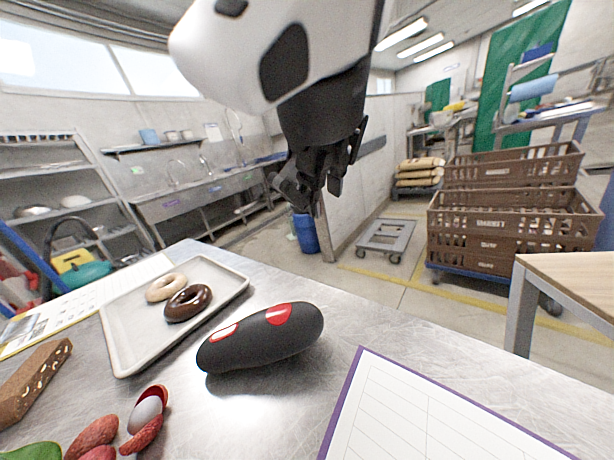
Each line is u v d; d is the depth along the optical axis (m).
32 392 0.357
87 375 0.374
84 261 2.211
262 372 0.298
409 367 0.264
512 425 0.211
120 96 2.887
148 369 0.350
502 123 2.100
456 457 0.198
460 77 8.977
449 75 9.139
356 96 0.145
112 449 0.250
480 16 6.543
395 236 1.952
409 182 2.939
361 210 2.428
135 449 0.247
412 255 1.886
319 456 0.213
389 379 0.253
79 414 0.320
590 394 0.228
